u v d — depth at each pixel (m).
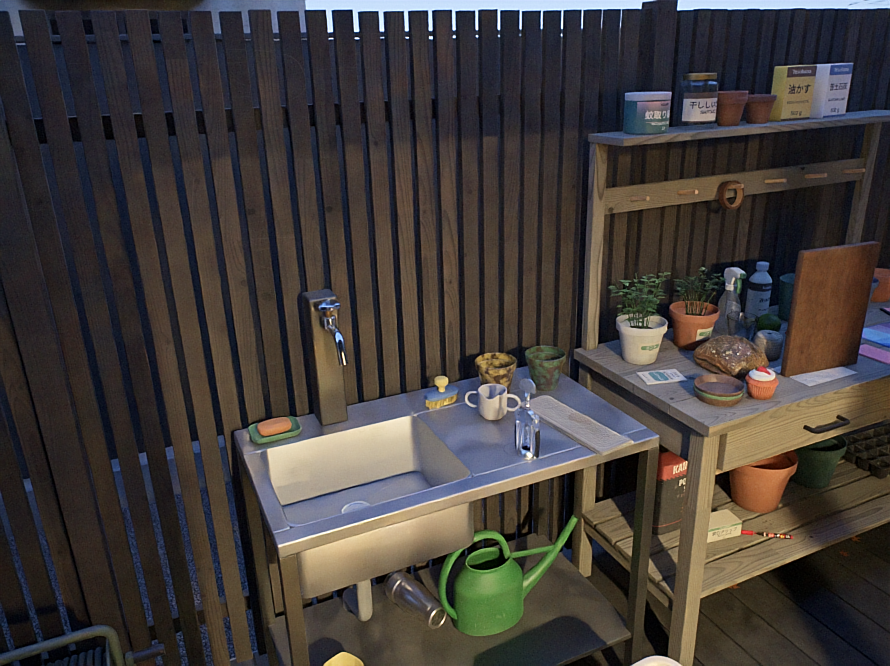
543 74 1.862
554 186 1.970
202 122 1.568
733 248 2.342
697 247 2.260
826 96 2.085
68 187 1.478
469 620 1.858
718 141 2.163
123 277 1.576
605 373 1.994
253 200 1.641
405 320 1.904
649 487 1.703
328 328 1.614
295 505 1.728
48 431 1.591
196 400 1.734
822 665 2.019
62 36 1.393
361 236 1.780
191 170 1.566
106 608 1.781
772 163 2.293
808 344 1.873
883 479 2.404
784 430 1.790
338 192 1.719
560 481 2.332
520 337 2.097
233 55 1.529
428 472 1.792
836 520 2.202
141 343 1.637
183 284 1.636
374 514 1.405
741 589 2.312
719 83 2.094
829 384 1.843
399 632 1.896
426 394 1.833
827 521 2.199
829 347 1.901
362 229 1.775
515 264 1.995
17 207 1.431
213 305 1.679
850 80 2.118
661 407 1.797
